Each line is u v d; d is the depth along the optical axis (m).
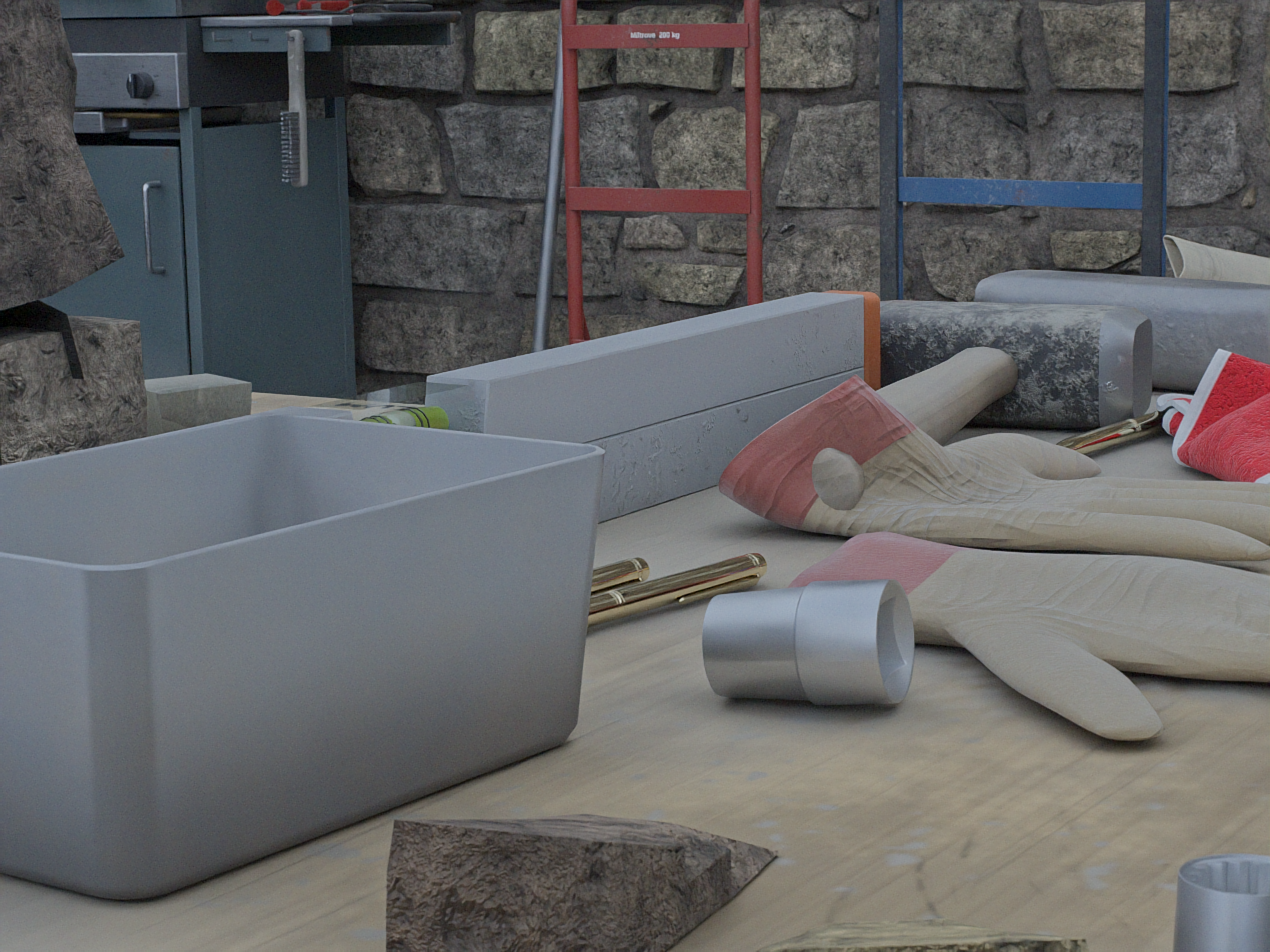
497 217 5.495
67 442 1.419
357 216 5.676
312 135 5.416
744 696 0.683
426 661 0.599
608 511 0.922
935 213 4.998
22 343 1.387
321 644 0.570
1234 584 0.736
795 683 0.671
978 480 0.909
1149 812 0.592
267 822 0.566
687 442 0.962
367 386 5.739
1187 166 4.717
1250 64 4.647
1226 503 0.851
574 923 0.493
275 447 0.704
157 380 2.792
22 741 0.546
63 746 0.539
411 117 5.563
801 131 5.102
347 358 5.558
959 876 0.553
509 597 0.620
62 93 1.409
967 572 0.747
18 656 0.541
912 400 0.962
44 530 0.645
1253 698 0.683
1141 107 4.760
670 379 0.950
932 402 0.971
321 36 4.972
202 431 0.686
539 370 0.881
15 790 0.551
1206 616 0.709
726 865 0.537
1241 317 1.152
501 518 0.612
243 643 0.551
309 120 5.405
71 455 0.652
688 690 0.701
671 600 0.787
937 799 0.605
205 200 5.163
